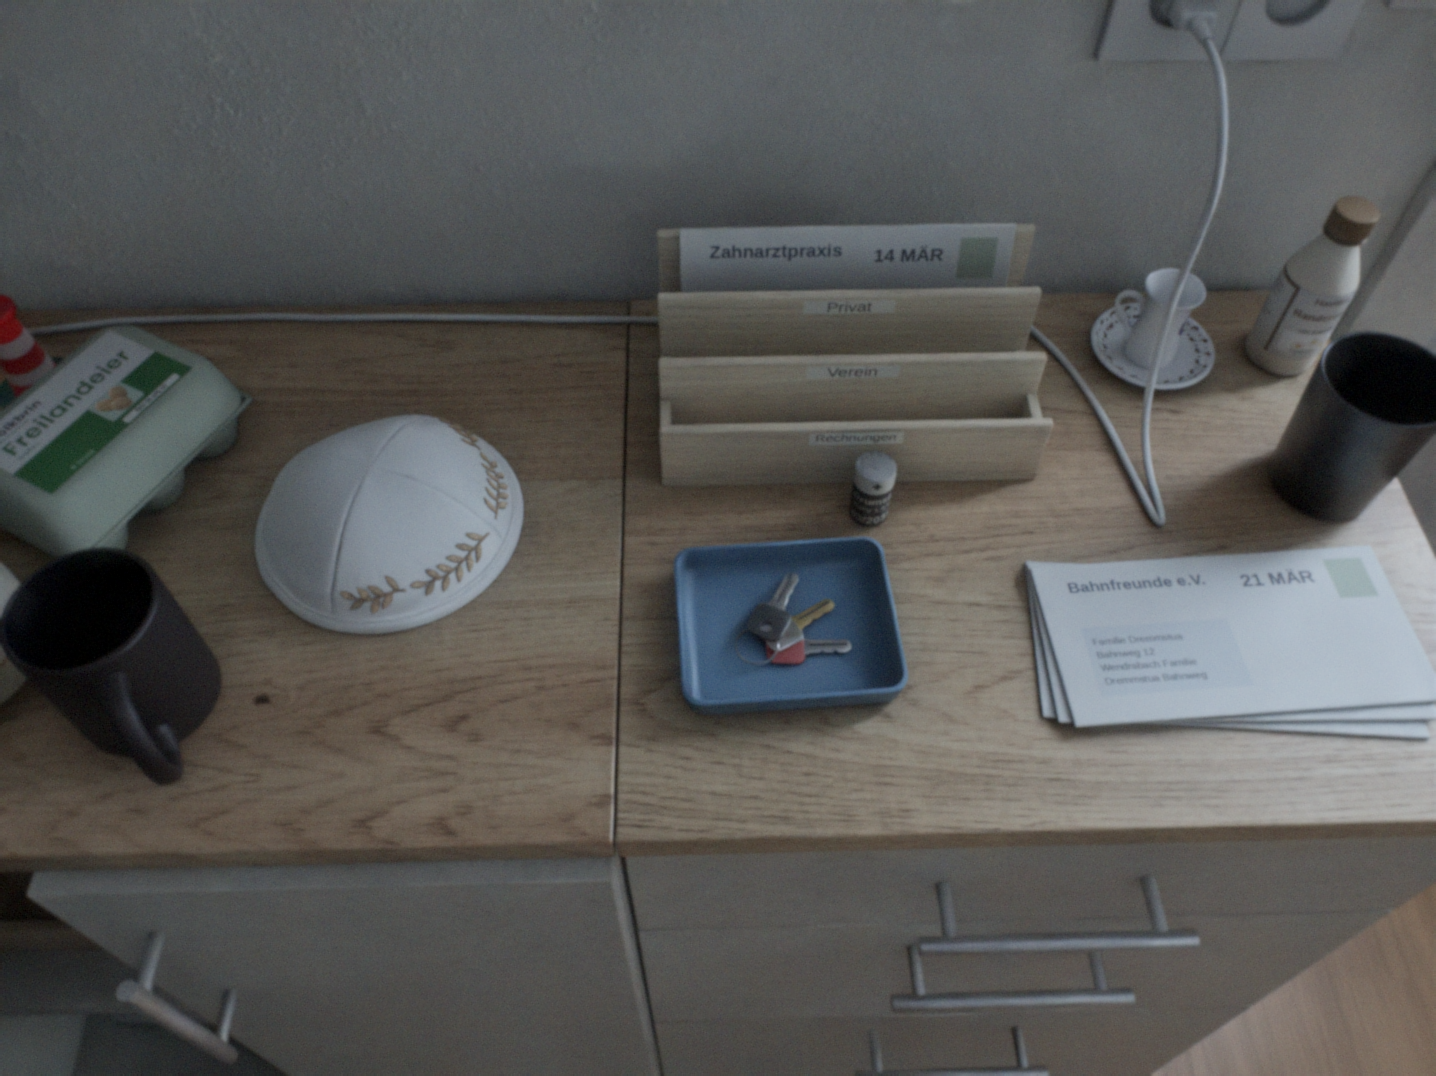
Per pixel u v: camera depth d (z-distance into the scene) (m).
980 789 0.638
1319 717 0.658
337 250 0.842
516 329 0.850
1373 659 0.677
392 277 0.864
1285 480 0.747
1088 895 0.737
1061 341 0.845
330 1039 0.908
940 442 0.734
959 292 0.743
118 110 0.745
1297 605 0.699
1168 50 0.721
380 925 0.684
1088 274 0.881
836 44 0.722
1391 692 0.664
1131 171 0.805
